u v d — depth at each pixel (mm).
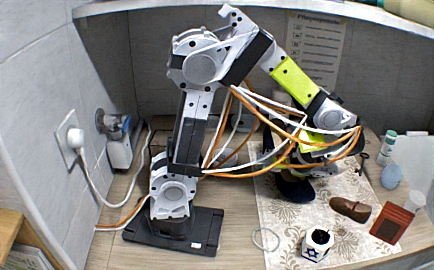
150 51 864
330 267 497
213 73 365
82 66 517
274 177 731
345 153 468
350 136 480
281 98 872
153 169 490
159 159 496
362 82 942
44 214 367
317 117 450
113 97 726
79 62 501
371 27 814
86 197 543
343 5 442
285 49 872
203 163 449
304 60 894
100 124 614
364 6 535
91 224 555
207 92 390
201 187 699
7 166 285
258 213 628
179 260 520
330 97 446
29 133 338
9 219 319
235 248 549
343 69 913
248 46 350
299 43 859
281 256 528
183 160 445
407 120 1043
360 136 512
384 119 1039
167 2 439
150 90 946
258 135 896
